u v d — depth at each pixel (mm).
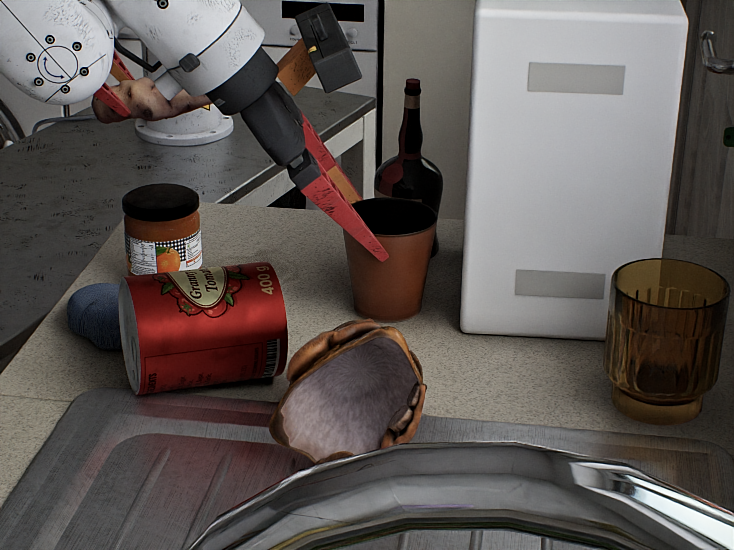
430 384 1048
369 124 1890
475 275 1095
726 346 1108
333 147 1804
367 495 344
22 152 1685
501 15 1002
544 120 1033
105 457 960
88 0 973
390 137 2536
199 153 1688
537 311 1104
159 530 885
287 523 351
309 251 1264
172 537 879
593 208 1060
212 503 912
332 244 1279
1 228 1478
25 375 1055
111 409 1006
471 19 2417
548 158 1046
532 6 1012
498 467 339
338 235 1298
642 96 1018
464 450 344
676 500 339
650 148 1035
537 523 338
